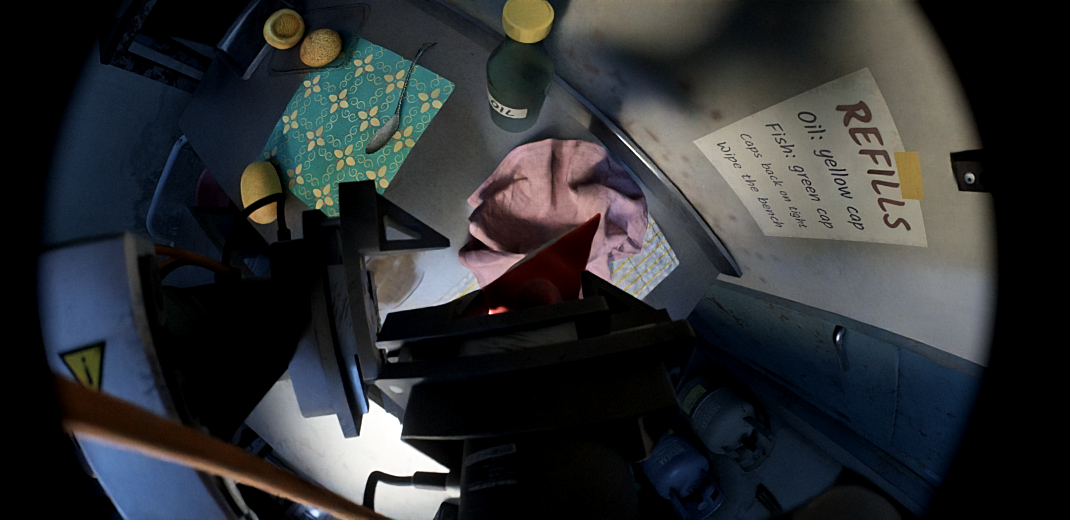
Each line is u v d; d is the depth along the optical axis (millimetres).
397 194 374
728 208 292
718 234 359
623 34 193
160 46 241
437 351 103
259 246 985
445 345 104
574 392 73
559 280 153
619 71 242
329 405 103
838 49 68
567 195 383
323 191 363
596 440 68
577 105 335
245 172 296
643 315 112
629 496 59
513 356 82
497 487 59
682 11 133
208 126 322
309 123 344
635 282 409
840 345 255
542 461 62
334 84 338
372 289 152
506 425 69
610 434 72
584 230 154
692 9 126
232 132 332
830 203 149
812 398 601
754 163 199
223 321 87
